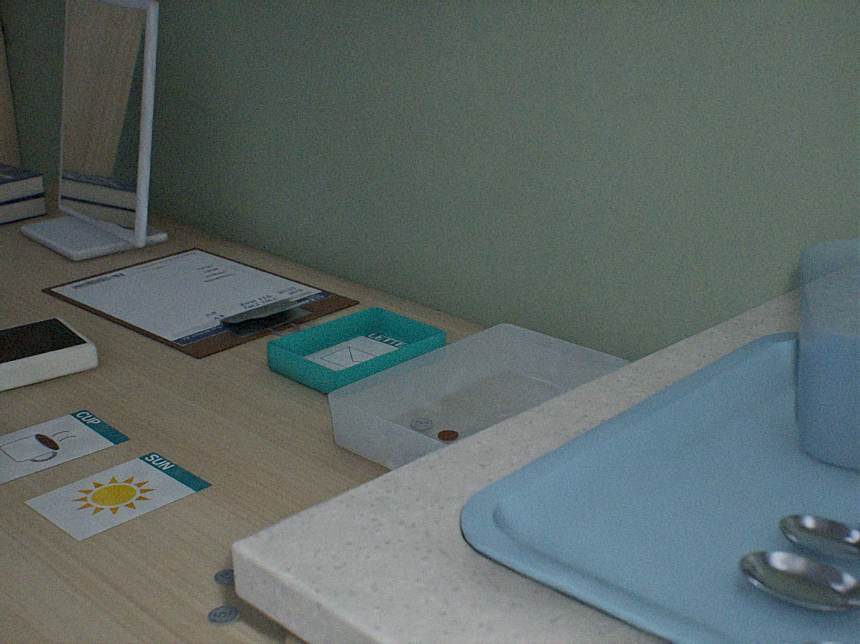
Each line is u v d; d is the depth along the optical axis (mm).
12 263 1616
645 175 1151
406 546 605
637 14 1110
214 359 1288
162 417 1156
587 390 777
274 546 608
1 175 1824
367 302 1444
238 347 1319
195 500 1004
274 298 1453
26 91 2046
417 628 541
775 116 1034
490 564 588
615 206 1187
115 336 1357
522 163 1262
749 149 1061
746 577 568
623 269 1200
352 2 1389
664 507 630
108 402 1191
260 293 1471
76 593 879
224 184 1680
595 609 551
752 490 645
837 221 1018
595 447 655
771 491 644
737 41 1042
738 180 1078
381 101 1397
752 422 722
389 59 1369
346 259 1523
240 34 1562
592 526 614
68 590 883
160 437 1115
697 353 831
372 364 1202
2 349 1250
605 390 777
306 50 1473
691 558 584
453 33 1285
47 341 1269
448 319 1385
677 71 1094
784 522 599
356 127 1442
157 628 836
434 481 668
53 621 847
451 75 1304
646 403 705
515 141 1261
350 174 1473
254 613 851
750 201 1074
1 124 2082
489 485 617
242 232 1679
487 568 585
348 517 633
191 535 951
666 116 1116
